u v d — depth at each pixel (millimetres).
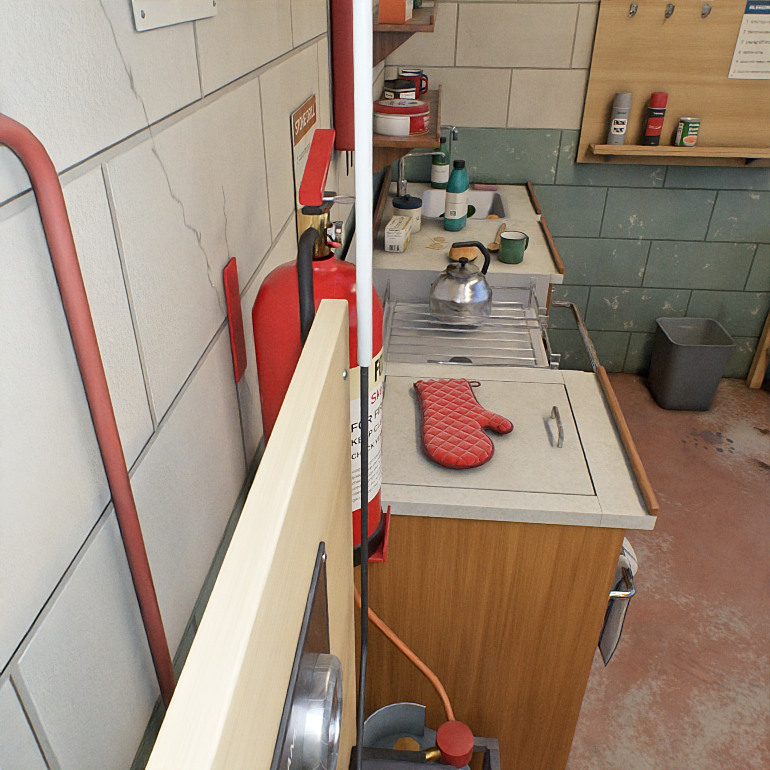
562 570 1247
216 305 722
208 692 205
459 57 2697
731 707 1838
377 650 1403
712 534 2400
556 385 1514
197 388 675
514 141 2841
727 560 2295
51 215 378
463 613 1326
